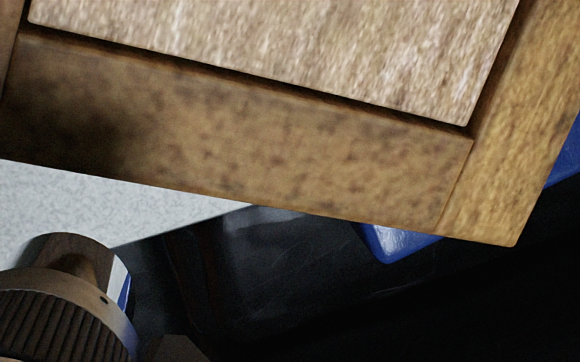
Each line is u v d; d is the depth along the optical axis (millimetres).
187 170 188
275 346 811
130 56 174
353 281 757
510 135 213
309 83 192
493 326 721
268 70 188
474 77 206
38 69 167
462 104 209
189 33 178
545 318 720
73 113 173
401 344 715
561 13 201
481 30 200
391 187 208
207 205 407
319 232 718
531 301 738
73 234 173
